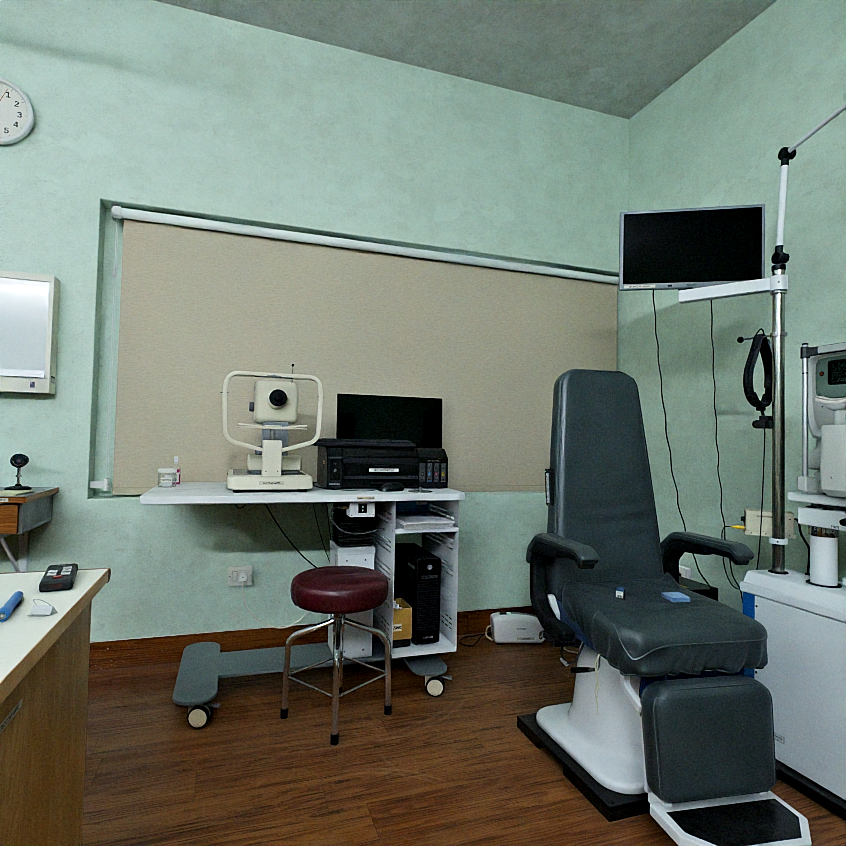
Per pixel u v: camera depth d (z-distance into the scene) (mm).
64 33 2461
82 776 1127
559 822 1523
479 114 3108
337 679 1895
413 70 2987
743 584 1918
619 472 2077
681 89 3031
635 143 3373
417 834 1464
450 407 3082
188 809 1541
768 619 1830
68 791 1028
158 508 2535
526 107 3206
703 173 2867
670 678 1564
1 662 692
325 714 2088
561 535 1996
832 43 2256
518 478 3206
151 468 2591
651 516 2078
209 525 2603
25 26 2413
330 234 2865
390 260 2992
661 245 2151
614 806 1535
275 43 2756
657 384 3131
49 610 873
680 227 2140
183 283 2656
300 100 2788
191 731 1947
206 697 1973
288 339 2808
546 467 3268
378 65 2925
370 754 1830
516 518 3120
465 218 3064
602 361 3413
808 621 1704
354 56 2884
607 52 2854
